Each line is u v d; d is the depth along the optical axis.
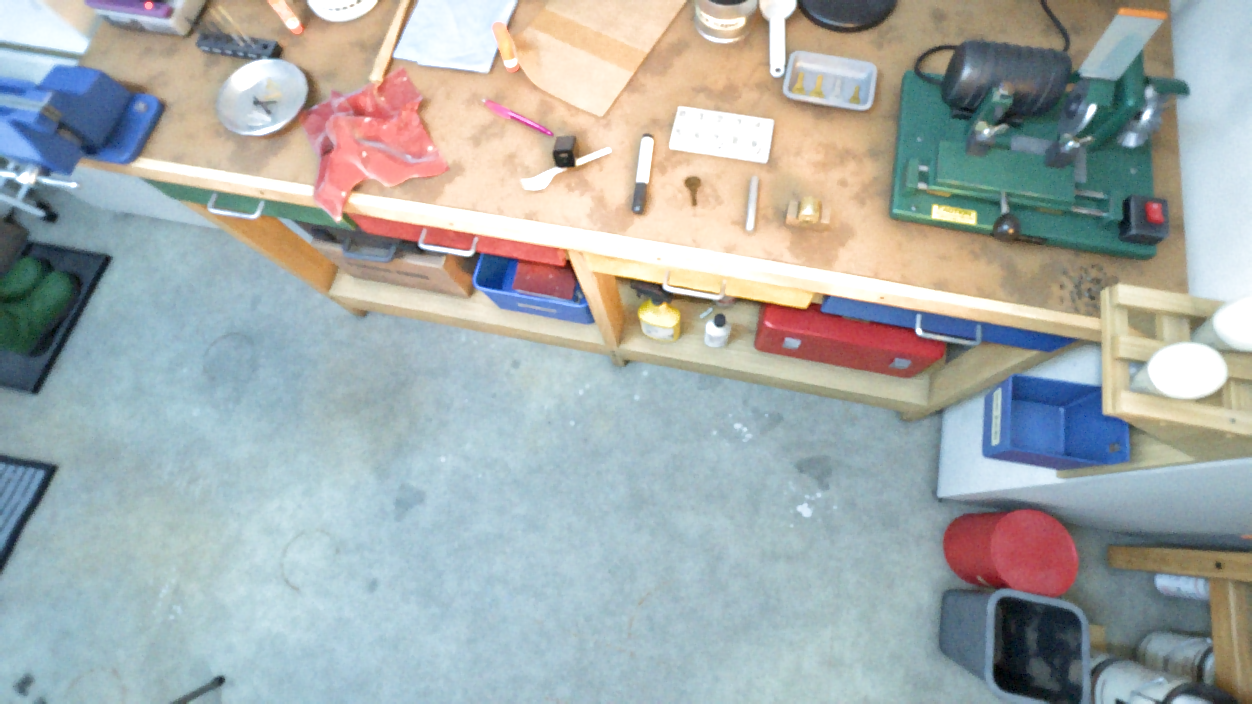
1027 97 0.764
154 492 1.657
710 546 1.552
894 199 0.802
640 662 1.474
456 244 1.031
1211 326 0.613
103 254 1.875
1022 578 1.266
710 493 1.594
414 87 0.929
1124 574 1.488
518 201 0.857
